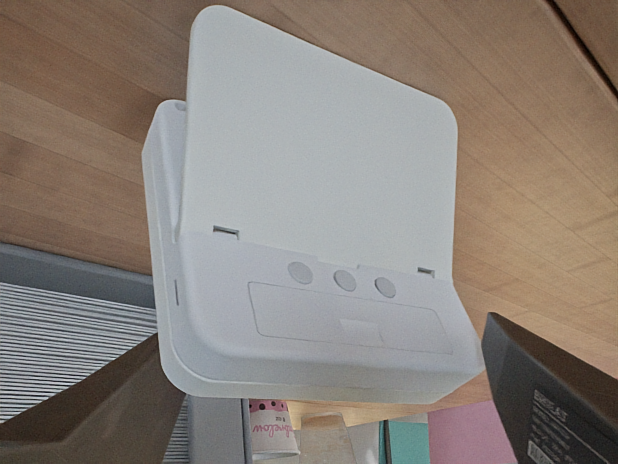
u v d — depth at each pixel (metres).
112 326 0.248
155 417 0.110
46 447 0.076
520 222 0.214
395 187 0.132
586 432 0.081
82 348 0.234
